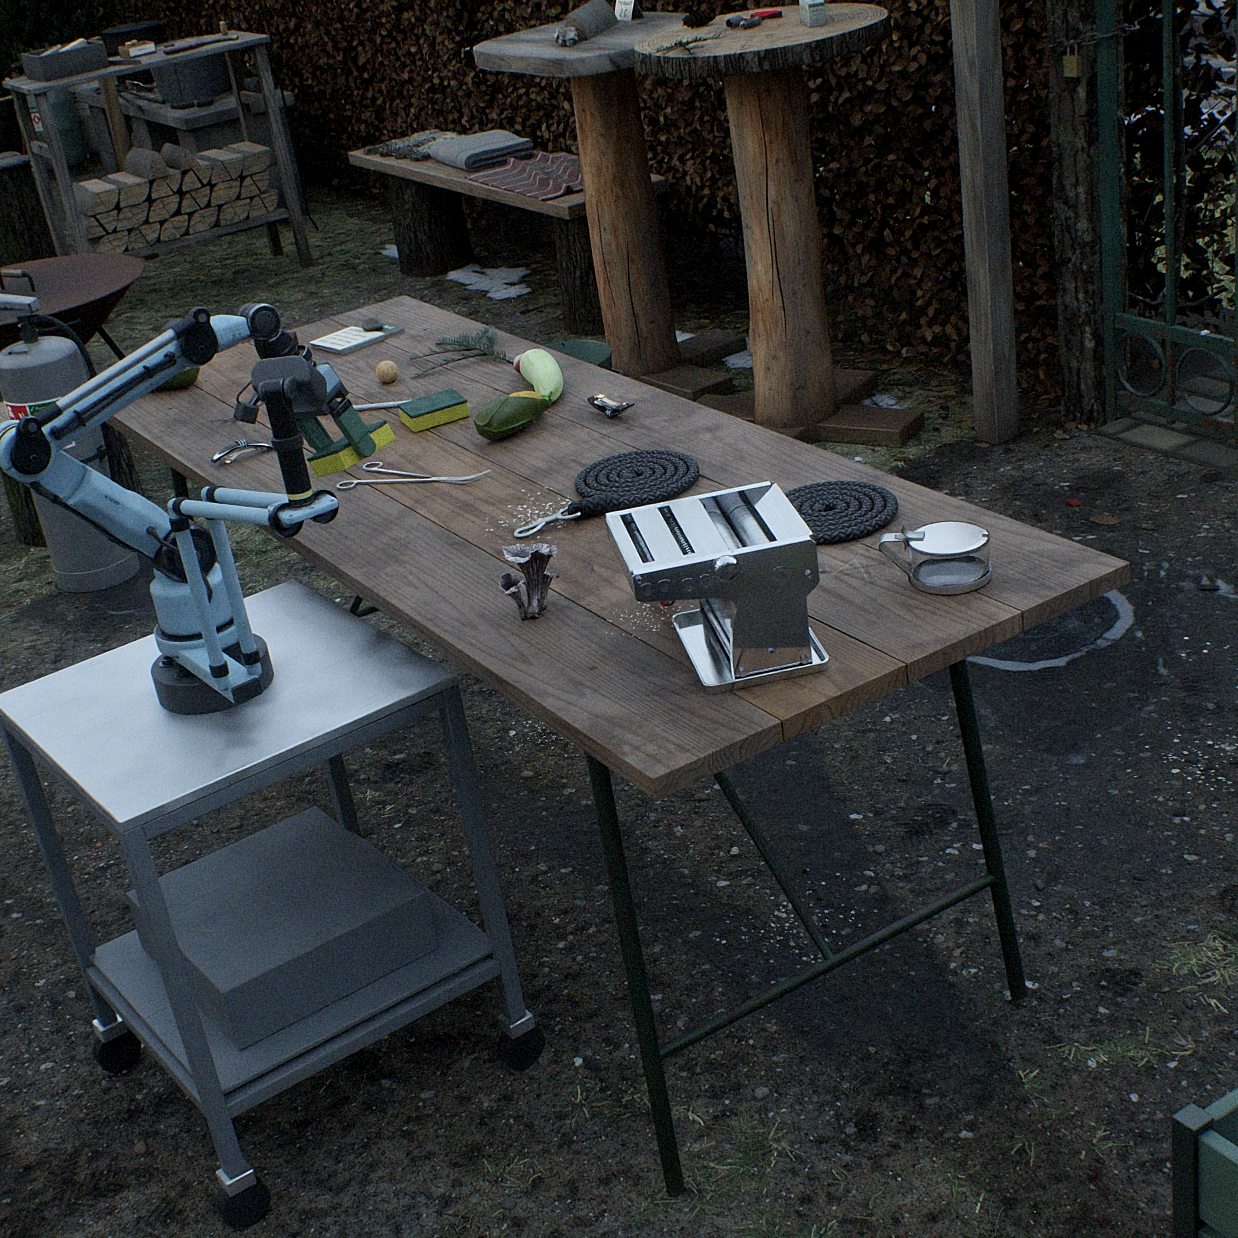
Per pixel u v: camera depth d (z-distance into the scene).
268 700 2.475
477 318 6.336
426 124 7.414
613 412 2.976
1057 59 4.327
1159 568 3.925
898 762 3.376
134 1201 2.615
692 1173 2.508
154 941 2.325
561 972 2.953
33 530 4.961
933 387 5.090
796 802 3.304
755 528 2.147
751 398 5.081
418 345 3.503
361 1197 2.557
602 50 4.791
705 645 2.216
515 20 6.950
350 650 2.577
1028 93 4.582
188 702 2.460
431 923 2.655
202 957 2.563
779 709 2.058
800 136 4.549
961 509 2.473
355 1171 2.606
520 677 2.217
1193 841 3.028
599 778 2.250
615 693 2.147
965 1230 2.348
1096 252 4.463
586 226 5.826
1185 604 3.764
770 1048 2.716
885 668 2.108
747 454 2.762
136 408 3.399
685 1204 2.458
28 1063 2.937
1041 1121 2.502
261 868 2.749
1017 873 3.018
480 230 7.438
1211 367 4.934
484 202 7.889
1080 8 4.212
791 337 4.740
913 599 2.255
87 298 5.473
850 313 5.795
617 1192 2.496
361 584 2.540
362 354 3.502
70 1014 3.039
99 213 6.882
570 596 2.402
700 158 5.771
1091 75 4.278
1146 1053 2.593
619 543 2.116
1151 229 4.766
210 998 2.548
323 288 6.989
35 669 4.273
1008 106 4.677
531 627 2.336
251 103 7.192
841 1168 2.477
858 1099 2.592
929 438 4.769
